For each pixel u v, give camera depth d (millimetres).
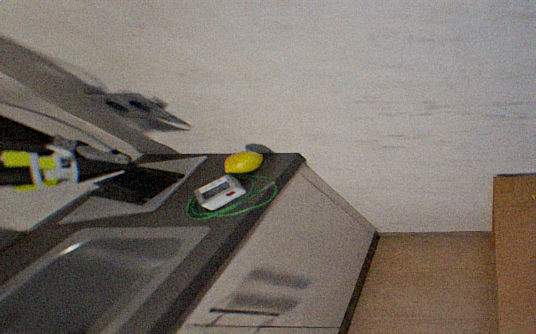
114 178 612
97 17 451
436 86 588
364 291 1261
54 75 550
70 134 647
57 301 540
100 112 643
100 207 627
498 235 716
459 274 1322
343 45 501
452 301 1225
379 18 459
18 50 501
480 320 1164
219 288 566
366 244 1258
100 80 562
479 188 1012
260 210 656
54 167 422
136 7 438
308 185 854
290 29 473
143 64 530
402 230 1420
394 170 891
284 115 660
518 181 872
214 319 555
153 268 684
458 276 1314
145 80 564
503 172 912
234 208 632
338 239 1022
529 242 699
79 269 570
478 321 1161
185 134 717
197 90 589
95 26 464
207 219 608
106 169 488
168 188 673
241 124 686
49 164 419
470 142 764
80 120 663
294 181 792
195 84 574
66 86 574
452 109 650
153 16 451
